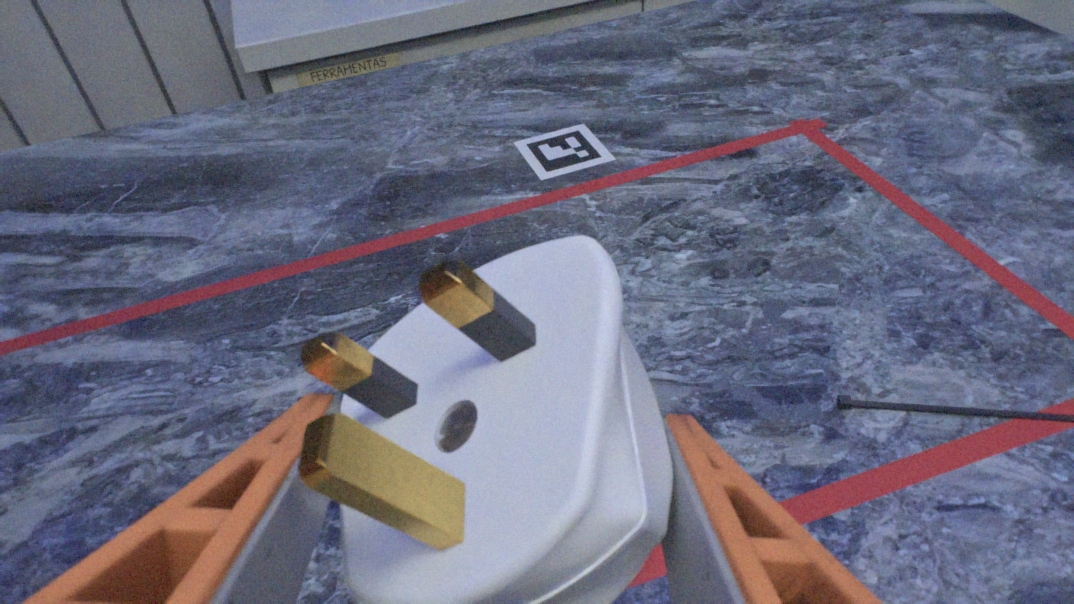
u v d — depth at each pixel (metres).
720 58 0.655
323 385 0.401
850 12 0.705
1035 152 0.510
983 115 0.551
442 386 0.107
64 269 0.498
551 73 0.660
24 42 1.124
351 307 0.447
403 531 0.086
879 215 0.472
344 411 0.120
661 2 0.862
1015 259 0.432
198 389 0.406
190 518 0.076
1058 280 0.416
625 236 0.477
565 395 0.091
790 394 0.371
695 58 0.659
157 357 0.428
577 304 0.099
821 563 0.076
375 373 0.104
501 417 0.096
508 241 0.483
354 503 0.080
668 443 0.103
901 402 0.362
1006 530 0.310
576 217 0.497
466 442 0.098
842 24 0.687
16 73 1.146
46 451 0.382
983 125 0.540
